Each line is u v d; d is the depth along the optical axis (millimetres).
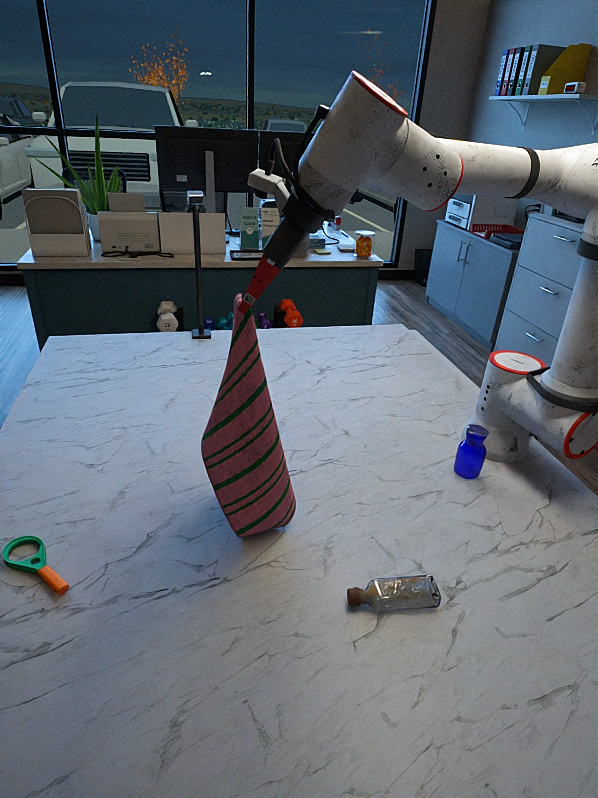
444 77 4353
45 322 2528
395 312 4307
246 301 741
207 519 917
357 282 2781
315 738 603
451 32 4196
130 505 938
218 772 567
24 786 545
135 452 1082
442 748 601
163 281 2554
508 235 3523
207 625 729
